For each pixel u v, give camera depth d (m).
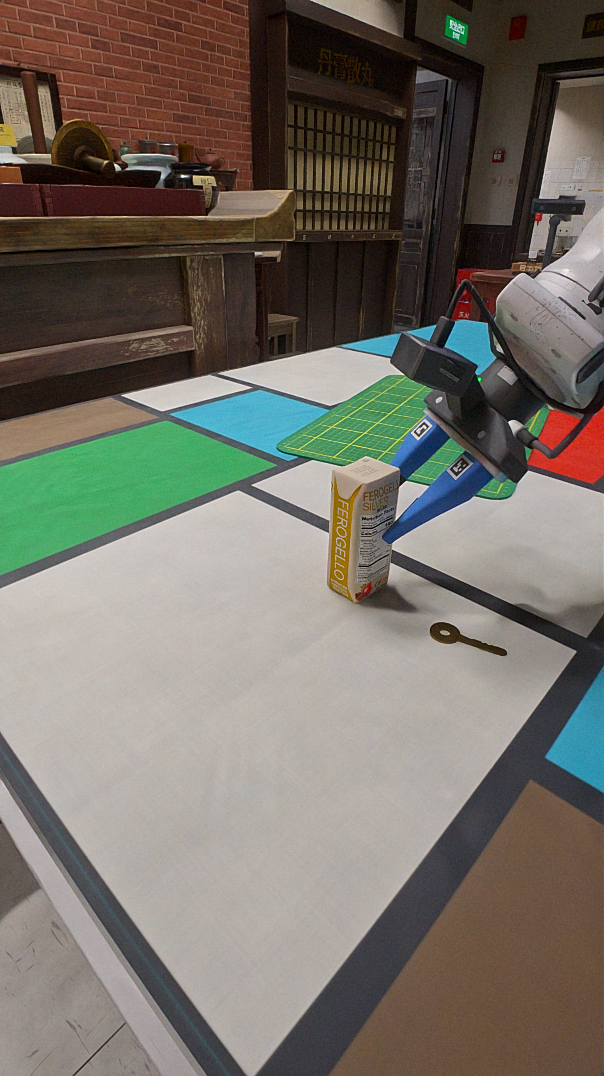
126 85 2.454
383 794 0.286
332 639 0.392
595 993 0.210
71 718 0.326
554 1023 0.202
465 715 0.333
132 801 0.281
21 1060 0.711
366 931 0.230
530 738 0.318
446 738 0.318
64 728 0.320
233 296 1.138
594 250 0.331
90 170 0.974
